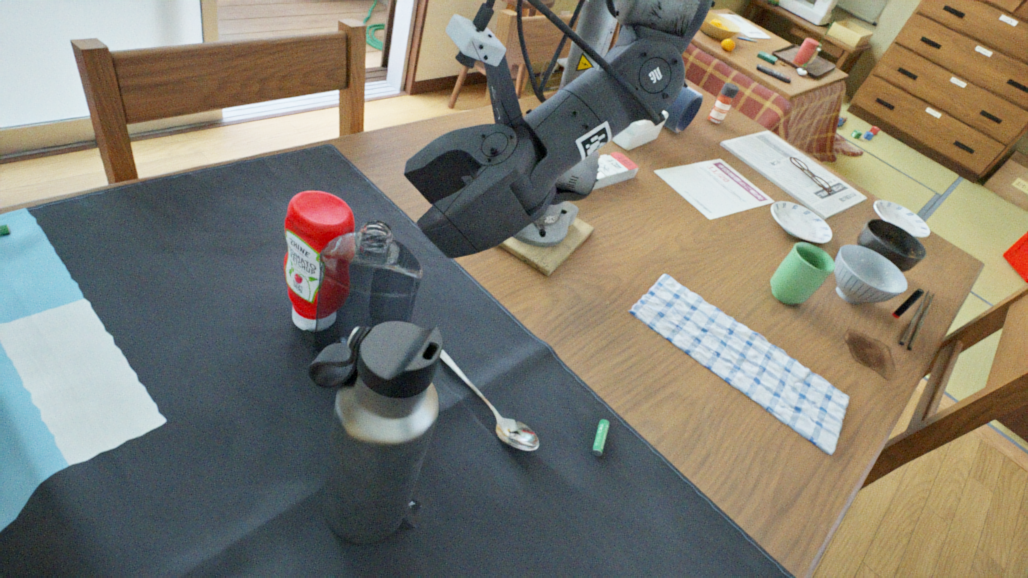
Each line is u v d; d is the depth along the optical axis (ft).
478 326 2.381
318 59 2.979
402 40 7.910
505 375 2.215
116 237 2.201
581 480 2.009
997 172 11.963
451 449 1.958
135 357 1.883
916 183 11.292
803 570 2.000
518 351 2.335
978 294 8.791
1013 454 6.392
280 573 1.563
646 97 1.756
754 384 2.571
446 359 2.189
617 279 2.848
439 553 1.709
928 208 10.587
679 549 1.927
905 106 12.372
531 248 2.777
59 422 1.676
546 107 1.795
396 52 8.077
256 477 1.722
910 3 12.827
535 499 1.913
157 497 1.612
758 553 1.996
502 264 2.695
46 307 1.922
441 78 8.574
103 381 1.800
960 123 11.853
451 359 2.197
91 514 1.531
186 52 2.517
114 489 1.595
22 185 5.295
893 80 12.357
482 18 1.534
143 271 2.126
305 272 1.935
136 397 1.792
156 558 1.509
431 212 1.785
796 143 10.126
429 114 8.136
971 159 11.934
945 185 11.642
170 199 2.413
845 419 2.587
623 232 3.148
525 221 1.919
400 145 3.156
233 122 6.782
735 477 2.199
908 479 5.709
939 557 5.147
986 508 5.719
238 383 1.917
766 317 2.959
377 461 1.366
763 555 1.996
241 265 2.269
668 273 2.997
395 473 1.421
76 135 5.783
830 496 2.259
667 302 2.807
